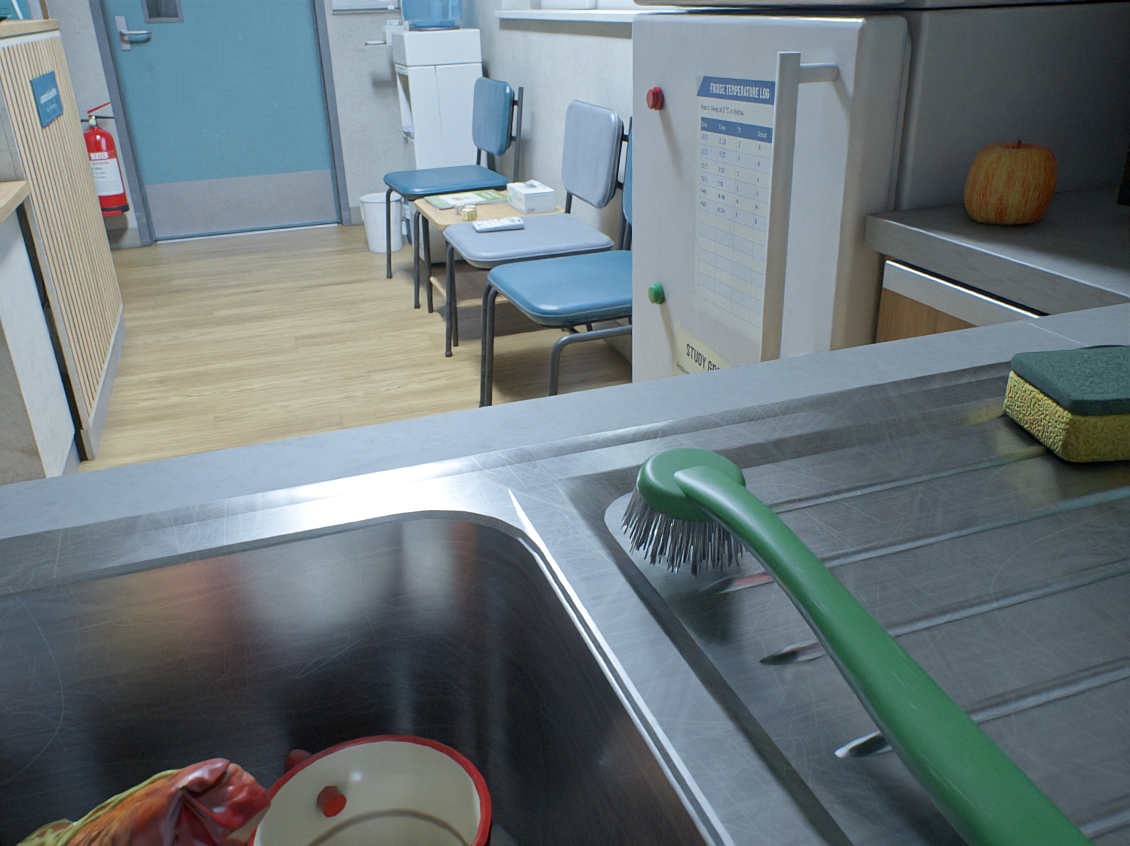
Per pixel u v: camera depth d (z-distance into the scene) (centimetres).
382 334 344.5
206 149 484.0
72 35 439.2
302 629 40.6
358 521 40.1
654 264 139.0
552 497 41.3
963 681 30.6
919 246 85.3
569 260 253.5
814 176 97.2
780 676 31.1
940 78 90.5
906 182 93.9
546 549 37.5
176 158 481.0
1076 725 28.7
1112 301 67.1
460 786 35.8
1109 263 73.2
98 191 453.2
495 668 42.1
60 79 299.5
